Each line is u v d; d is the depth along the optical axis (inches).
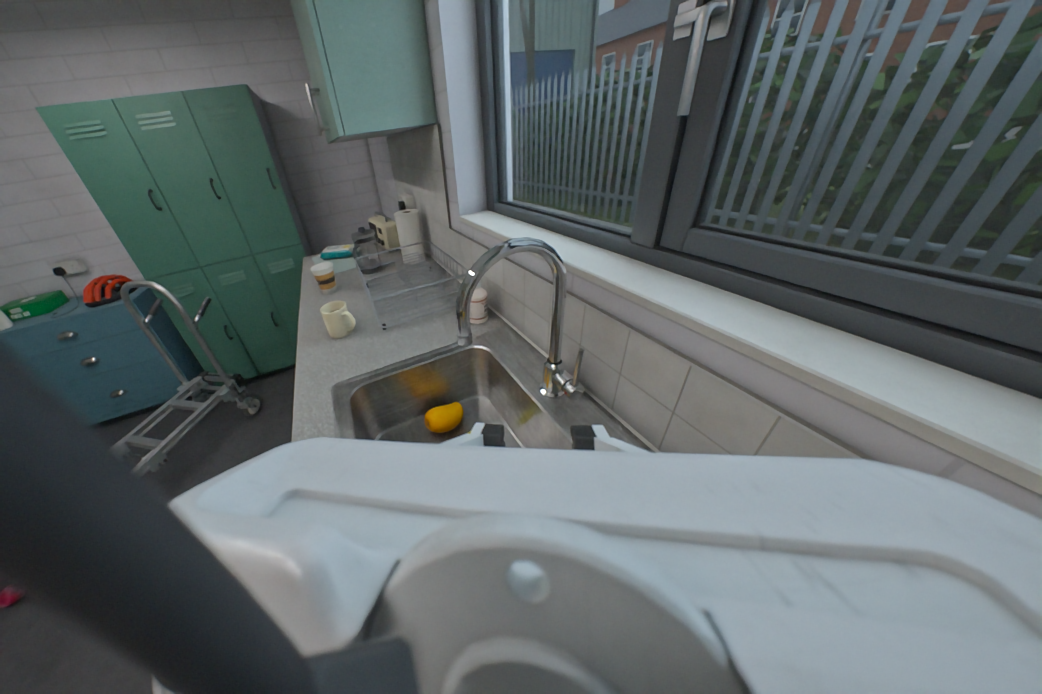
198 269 70.59
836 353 12.39
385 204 89.52
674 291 18.22
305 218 90.72
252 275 75.55
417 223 53.03
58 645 41.26
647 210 20.85
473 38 32.79
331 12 30.50
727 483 2.94
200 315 63.13
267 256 75.00
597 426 5.49
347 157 87.94
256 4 67.47
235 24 67.63
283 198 70.96
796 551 2.21
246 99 60.86
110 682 37.55
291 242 75.69
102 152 56.24
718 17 14.54
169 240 66.11
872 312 12.70
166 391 80.93
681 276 19.69
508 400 30.01
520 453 3.98
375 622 2.10
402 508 3.17
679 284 18.85
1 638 42.53
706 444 16.57
